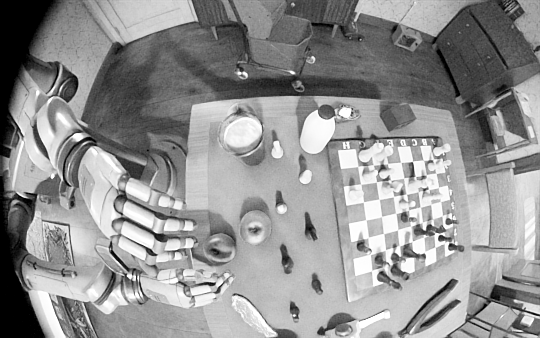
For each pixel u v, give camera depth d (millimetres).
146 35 1066
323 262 388
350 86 1361
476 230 1413
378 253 402
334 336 323
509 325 782
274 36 1084
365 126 466
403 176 449
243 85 1191
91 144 100
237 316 324
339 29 1479
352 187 416
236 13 638
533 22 590
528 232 1715
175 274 205
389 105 497
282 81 1255
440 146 497
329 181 422
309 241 390
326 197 414
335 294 379
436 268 442
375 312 387
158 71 1062
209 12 878
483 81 1216
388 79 1463
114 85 934
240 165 388
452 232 457
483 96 1418
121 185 103
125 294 145
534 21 573
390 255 407
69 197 92
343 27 1431
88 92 740
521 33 750
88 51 561
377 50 1516
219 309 319
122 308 672
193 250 334
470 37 1179
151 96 1023
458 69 1475
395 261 395
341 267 393
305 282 372
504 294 1202
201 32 1198
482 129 1670
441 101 1576
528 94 987
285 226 386
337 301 376
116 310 643
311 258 384
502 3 748
